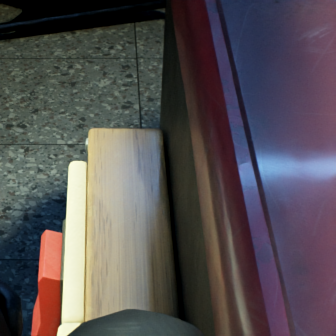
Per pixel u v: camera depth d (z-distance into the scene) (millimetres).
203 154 209
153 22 2012
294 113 196
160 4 1966
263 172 180
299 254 161
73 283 306
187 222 270
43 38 1969
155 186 332
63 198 1535
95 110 1743
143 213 321
